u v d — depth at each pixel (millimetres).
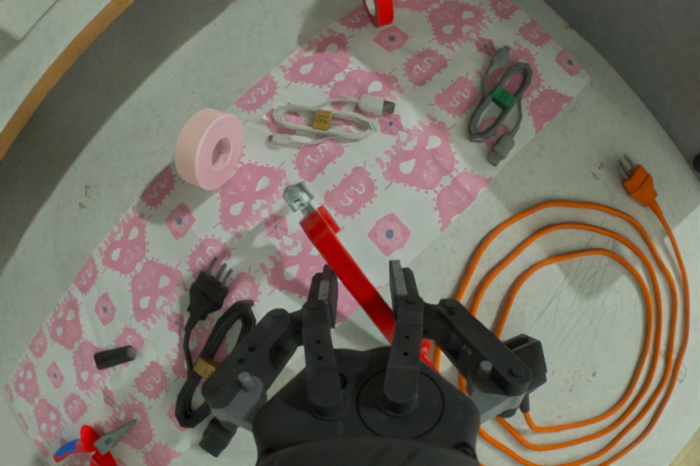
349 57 295
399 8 298
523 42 288
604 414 250
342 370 120
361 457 64
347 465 63
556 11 288
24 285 298
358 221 282
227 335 280
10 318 297
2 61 159
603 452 246
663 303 260
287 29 303
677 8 173
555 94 282
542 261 266
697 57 186
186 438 274
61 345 288
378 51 294
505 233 275
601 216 271
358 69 293
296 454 69
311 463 65
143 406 277
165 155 298
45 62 154
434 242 278
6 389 289
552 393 261
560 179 276
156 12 317
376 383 113
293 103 294
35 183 308
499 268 267
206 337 280
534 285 270
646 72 247
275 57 300
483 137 274
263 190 286
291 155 289
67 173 305
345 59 295
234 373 119
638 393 254
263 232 284
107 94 310
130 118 305
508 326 269
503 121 283
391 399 97
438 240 278
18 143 317
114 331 286
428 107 285
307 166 287
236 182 290
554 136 280
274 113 288
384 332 178
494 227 276
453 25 291
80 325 288
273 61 300
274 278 282
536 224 275
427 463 64
